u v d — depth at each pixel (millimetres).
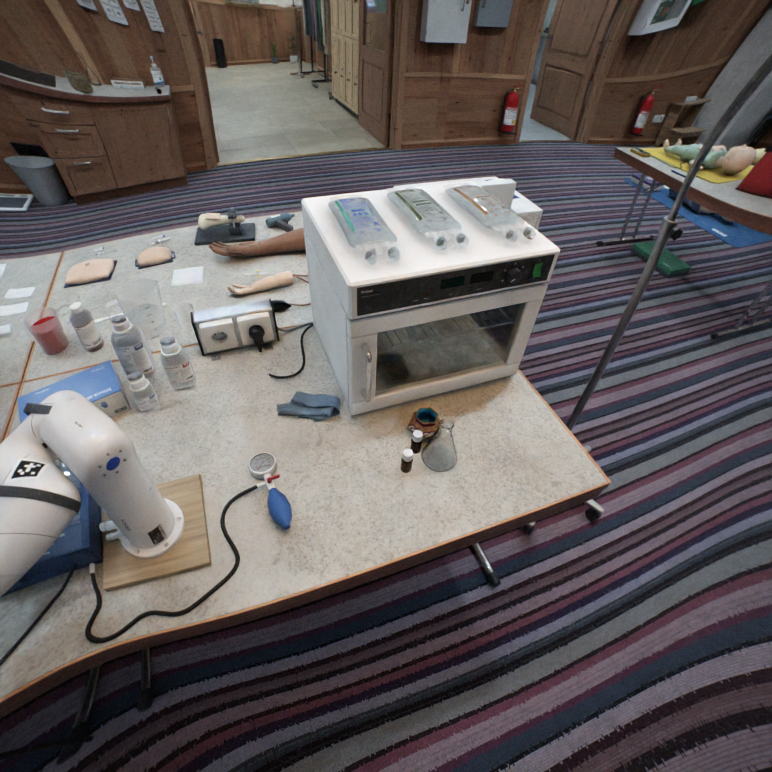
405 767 1119
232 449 972
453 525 866
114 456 603
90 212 3452
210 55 8391
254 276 1463
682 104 5199
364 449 986
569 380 2242
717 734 1235
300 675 1280
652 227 3643
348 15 4802
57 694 1221
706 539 1626
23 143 3453
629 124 5342
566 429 1052
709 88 5425
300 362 1179
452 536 850
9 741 1184
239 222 1639
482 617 1427
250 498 889
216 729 1159
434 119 4536
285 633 1368
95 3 3140
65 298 1350
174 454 956
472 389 1133
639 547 1608
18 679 654
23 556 544
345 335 893
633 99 5107
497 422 1058
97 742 1156
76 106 3087
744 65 5156
